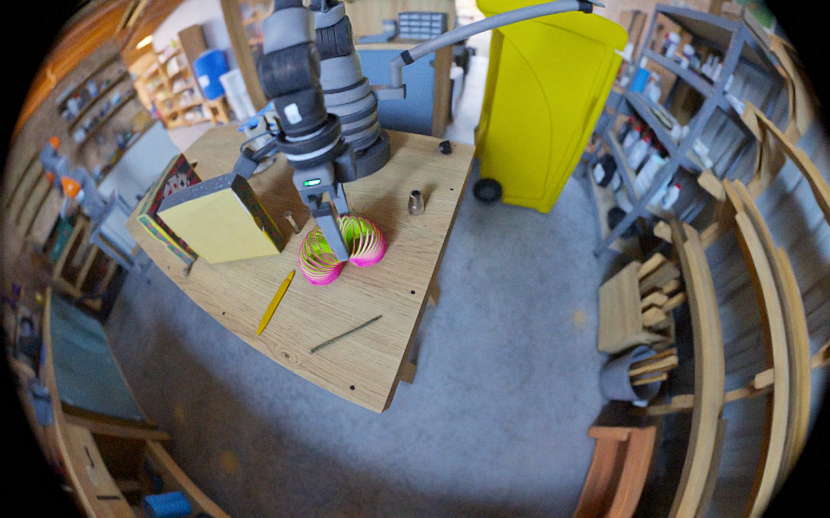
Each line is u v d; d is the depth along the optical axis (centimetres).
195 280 37.1
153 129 115.7
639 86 103.5
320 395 98.4
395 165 53.1
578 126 97.9
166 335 102.9
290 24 11.8
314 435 87.7
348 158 23.5
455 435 90.7
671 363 58.2
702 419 29.8
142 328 101.3
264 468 74.2
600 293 123.3
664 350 91.7
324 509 67.0
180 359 96.7
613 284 111.6
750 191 33.7
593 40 59.4
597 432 78.6
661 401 77.1
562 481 72.9
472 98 256.4
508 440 88.2
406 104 150.0
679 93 79.8
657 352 97.3
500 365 107.7
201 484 57.4
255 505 60.4
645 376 83.3
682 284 93.7
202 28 151.6
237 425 84.0
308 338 33.1
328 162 22.4
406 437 90.2
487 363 108.4
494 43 113.4
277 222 44.6
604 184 157.6
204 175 55.7
